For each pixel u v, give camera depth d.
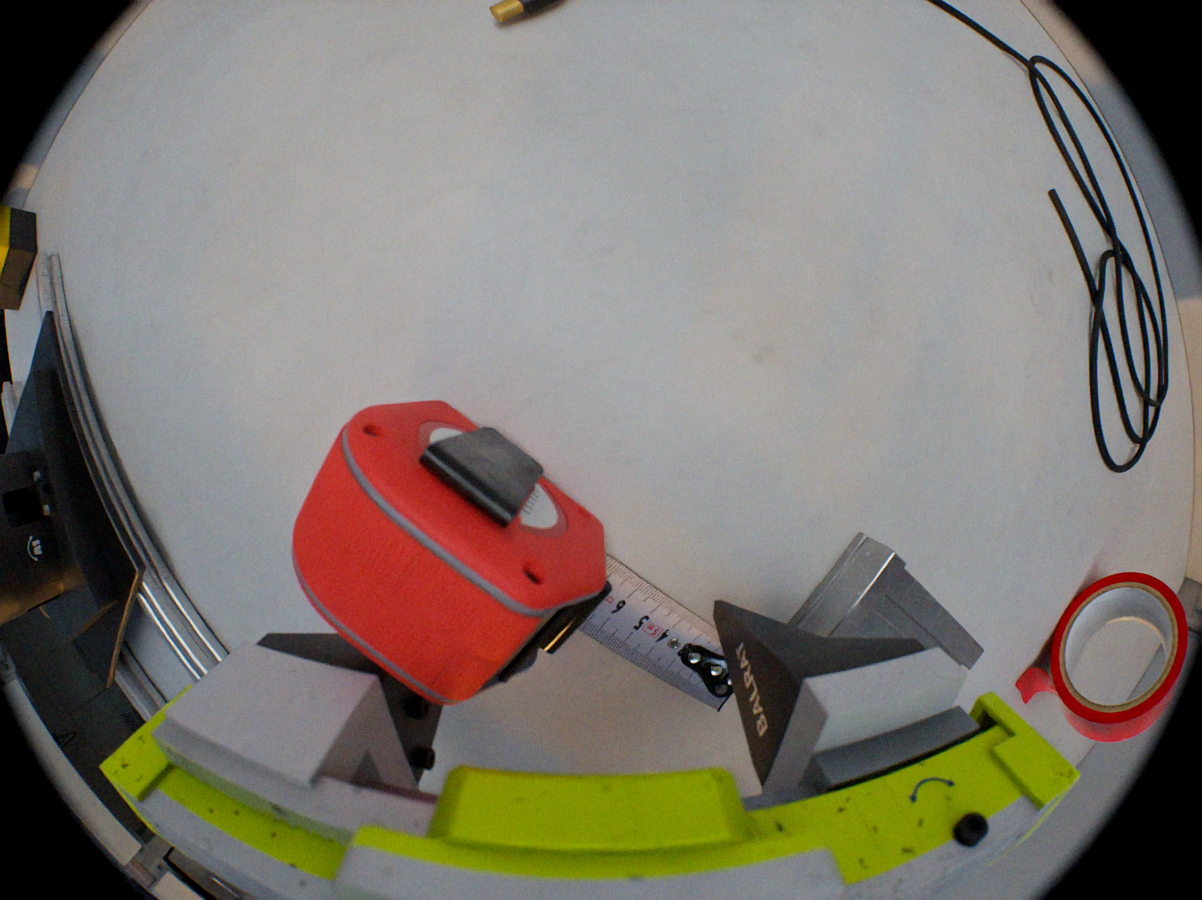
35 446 0.087
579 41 0.108
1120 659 0.154
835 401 0.125
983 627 0.139
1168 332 0.112
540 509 0.096
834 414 0.126
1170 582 0.146
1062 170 0.105
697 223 0.118
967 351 0.122
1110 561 0.137
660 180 0.116
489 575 0.064
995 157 0.108
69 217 0.108
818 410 0.126
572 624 0.102
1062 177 0.106
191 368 0.124
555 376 0.125
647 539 0.131
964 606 0.136
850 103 0.109
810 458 0.128
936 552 0.133
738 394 0.125
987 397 0.124
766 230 0.118
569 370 0.125
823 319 0.122
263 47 0.102
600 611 0.128
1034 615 0.139
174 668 0.147
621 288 0.121
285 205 0.116
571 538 0.092
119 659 0.137
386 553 0.063
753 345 0.123
